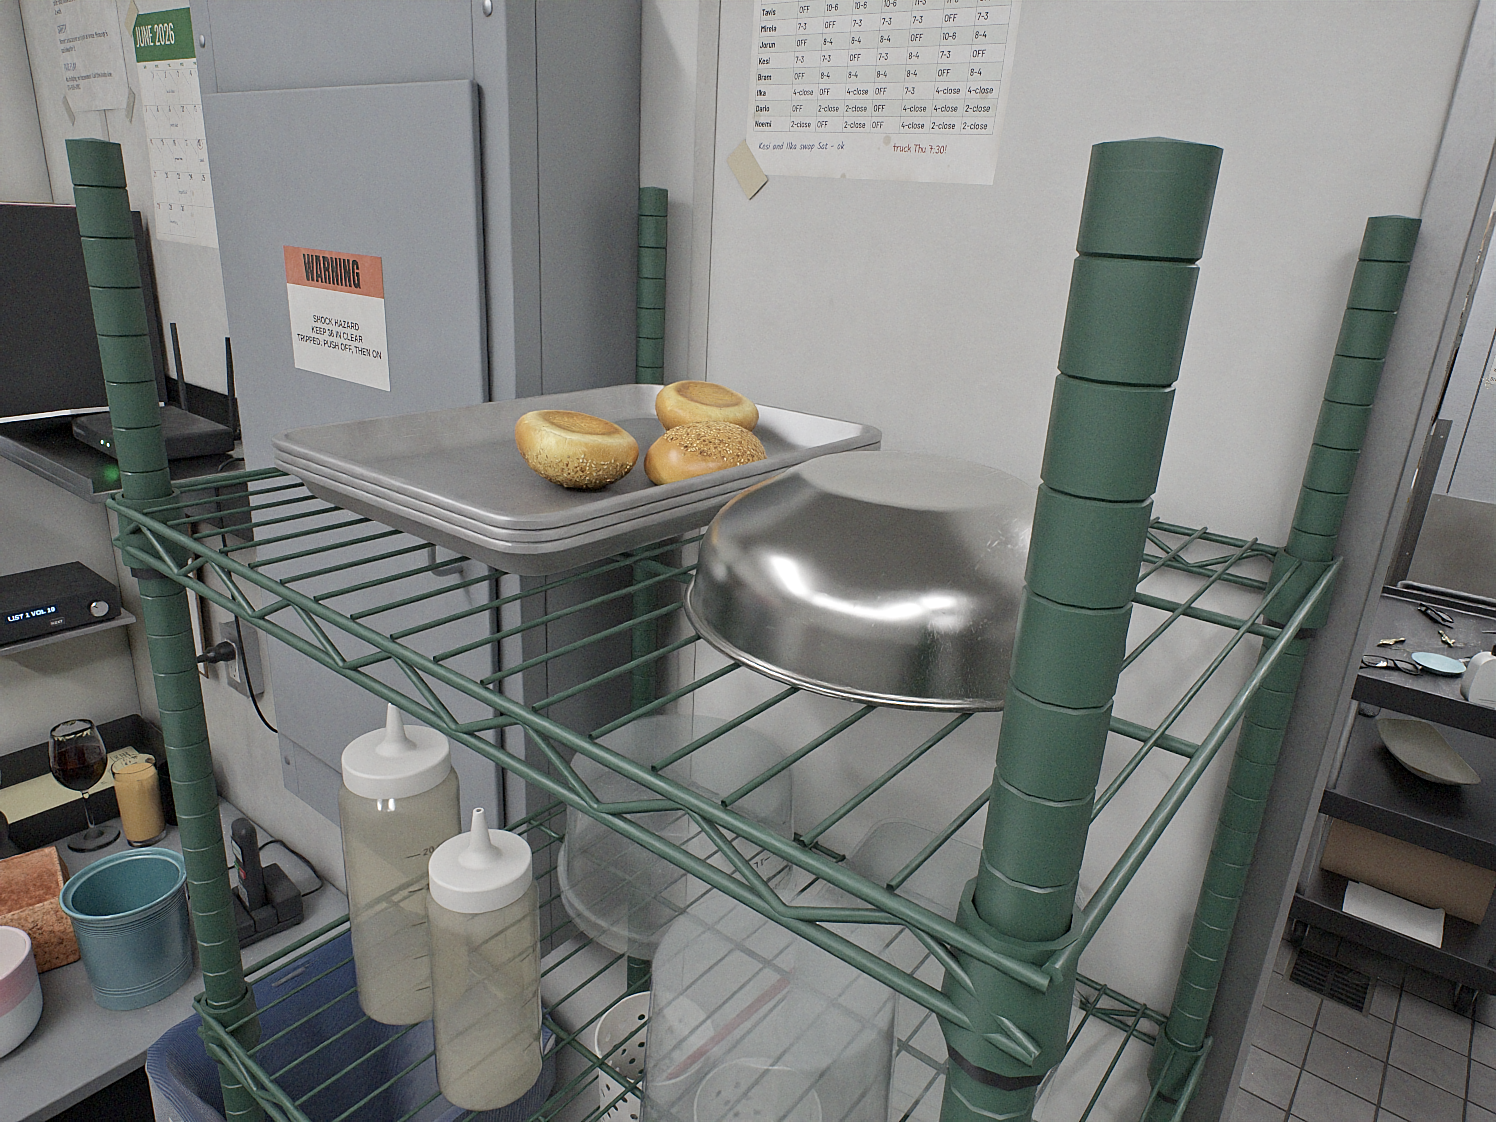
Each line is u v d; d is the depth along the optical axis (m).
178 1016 1.343
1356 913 2.578
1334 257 0.564
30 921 1.373
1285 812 0.647
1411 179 0.534
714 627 0.411
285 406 1.037
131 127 1.447
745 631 0.393
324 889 1.604
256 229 0.990
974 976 0.258
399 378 0.895
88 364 1.462
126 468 0.552
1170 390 0.209
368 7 0.819
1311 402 0.588
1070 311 0.212
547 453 0.548
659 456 0.579
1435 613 2.826
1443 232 0.526
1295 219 0.571
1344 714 0.713
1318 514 0.563
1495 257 3.701
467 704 0.952
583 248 0.838
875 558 0.374
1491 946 2.495
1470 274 0.605
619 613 0.991
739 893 0.306
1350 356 0.536
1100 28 0.612
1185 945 0.718
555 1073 1.234
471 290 0.803
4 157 1.622
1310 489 0.564
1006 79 0.654
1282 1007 2.494
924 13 0.677
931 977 0.875
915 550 0.375
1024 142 0.656
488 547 0.453
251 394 1.078
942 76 0.679
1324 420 0.552
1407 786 2.587
